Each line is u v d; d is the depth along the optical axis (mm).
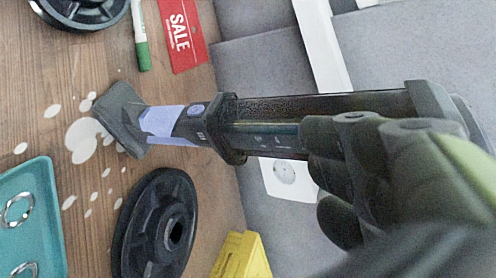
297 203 393
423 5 311
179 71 411
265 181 381
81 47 289
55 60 262
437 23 302
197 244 342
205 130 199
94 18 284
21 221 201
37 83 243
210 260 352
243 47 464
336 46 344
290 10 472
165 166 337
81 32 280
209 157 413
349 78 357
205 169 397
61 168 238
